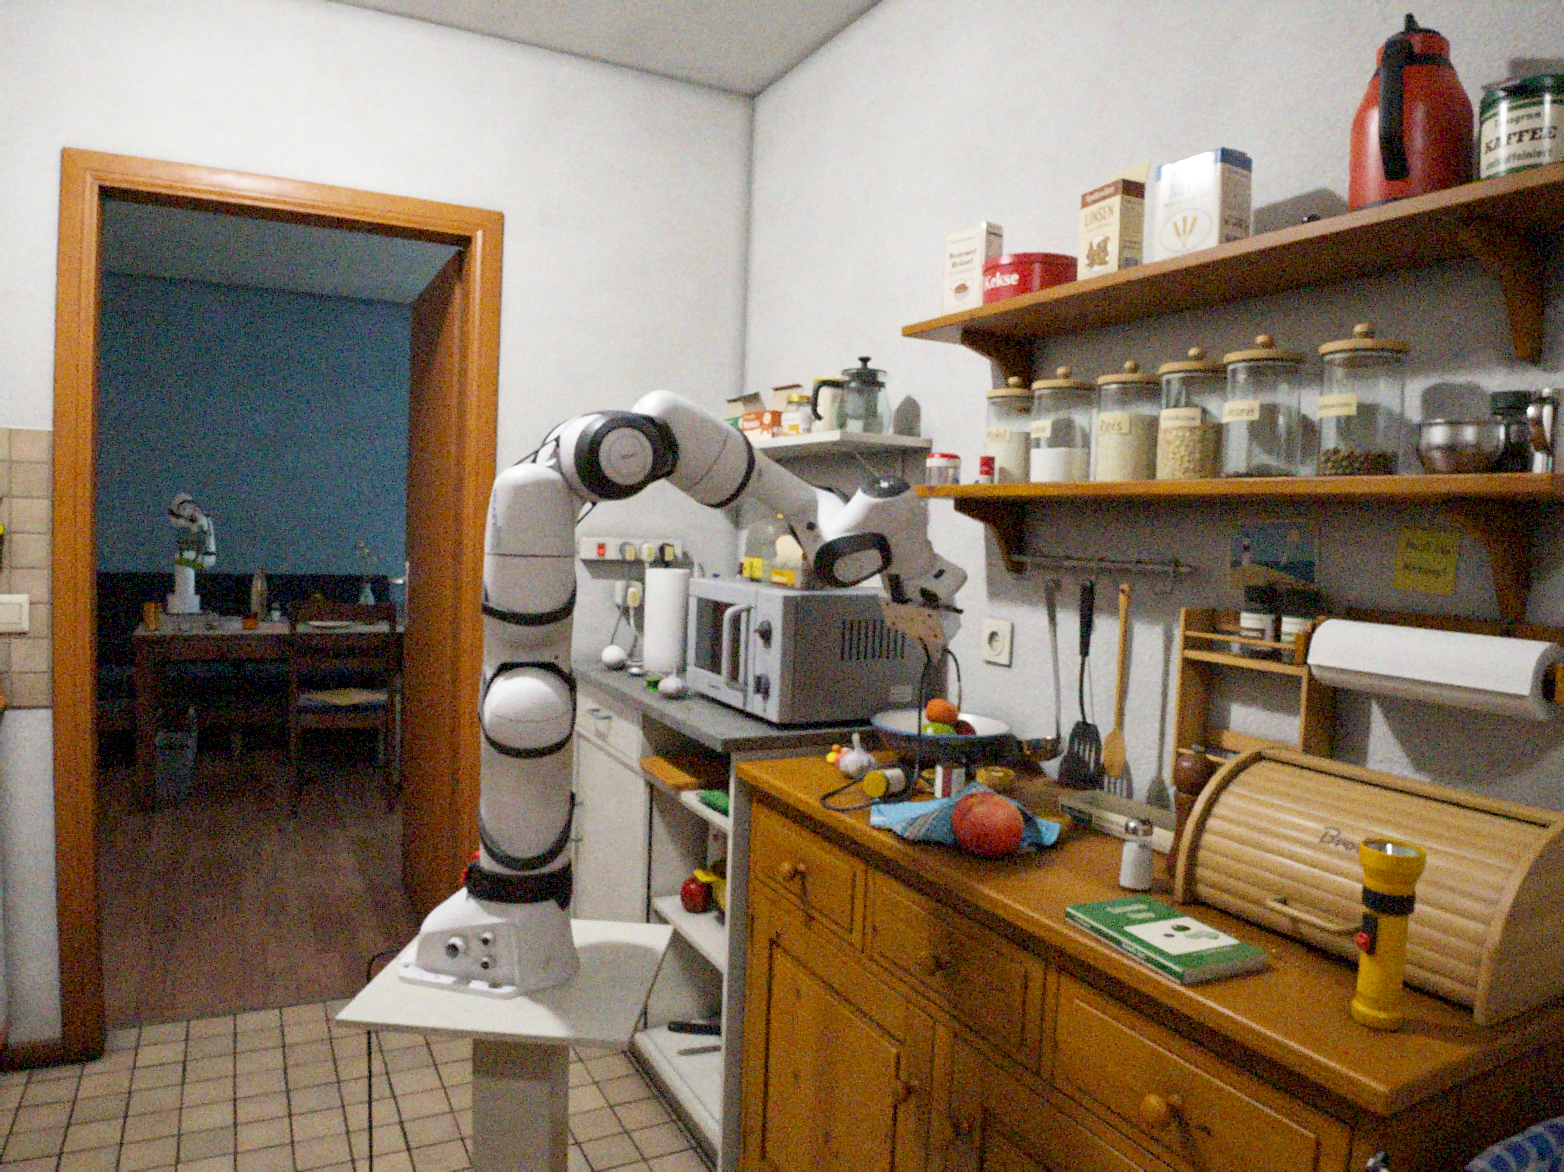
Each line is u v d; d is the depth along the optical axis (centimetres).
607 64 269.4
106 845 373.8
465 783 263.4
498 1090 126.9
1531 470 102.2
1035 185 186.0
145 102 221.4
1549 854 91.2
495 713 117.4
